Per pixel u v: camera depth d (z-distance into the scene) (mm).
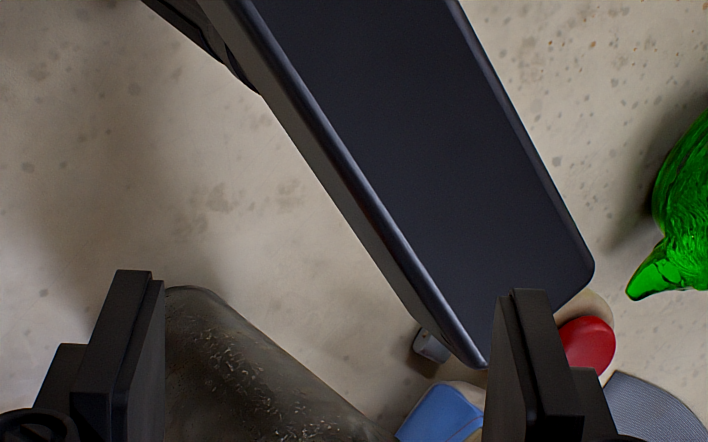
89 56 549
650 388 804
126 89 563
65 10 536
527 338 186
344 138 358
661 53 699
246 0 328
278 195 622
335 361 680
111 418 169
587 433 178
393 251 386
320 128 355
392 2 348
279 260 637
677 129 728
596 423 181
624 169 721
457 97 371
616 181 722
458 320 406
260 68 354
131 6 549
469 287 402
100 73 555
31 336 590
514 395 180
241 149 602
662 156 731
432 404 700
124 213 587
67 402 179
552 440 168
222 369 538
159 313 198
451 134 375
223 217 612
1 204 558
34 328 589
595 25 670
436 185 380
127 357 177
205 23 446
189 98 579
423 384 716
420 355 706
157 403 201
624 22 679
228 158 601
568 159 699
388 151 367
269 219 625
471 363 418
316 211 636
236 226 618
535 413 170
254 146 605
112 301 190
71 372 186
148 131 576
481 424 679
